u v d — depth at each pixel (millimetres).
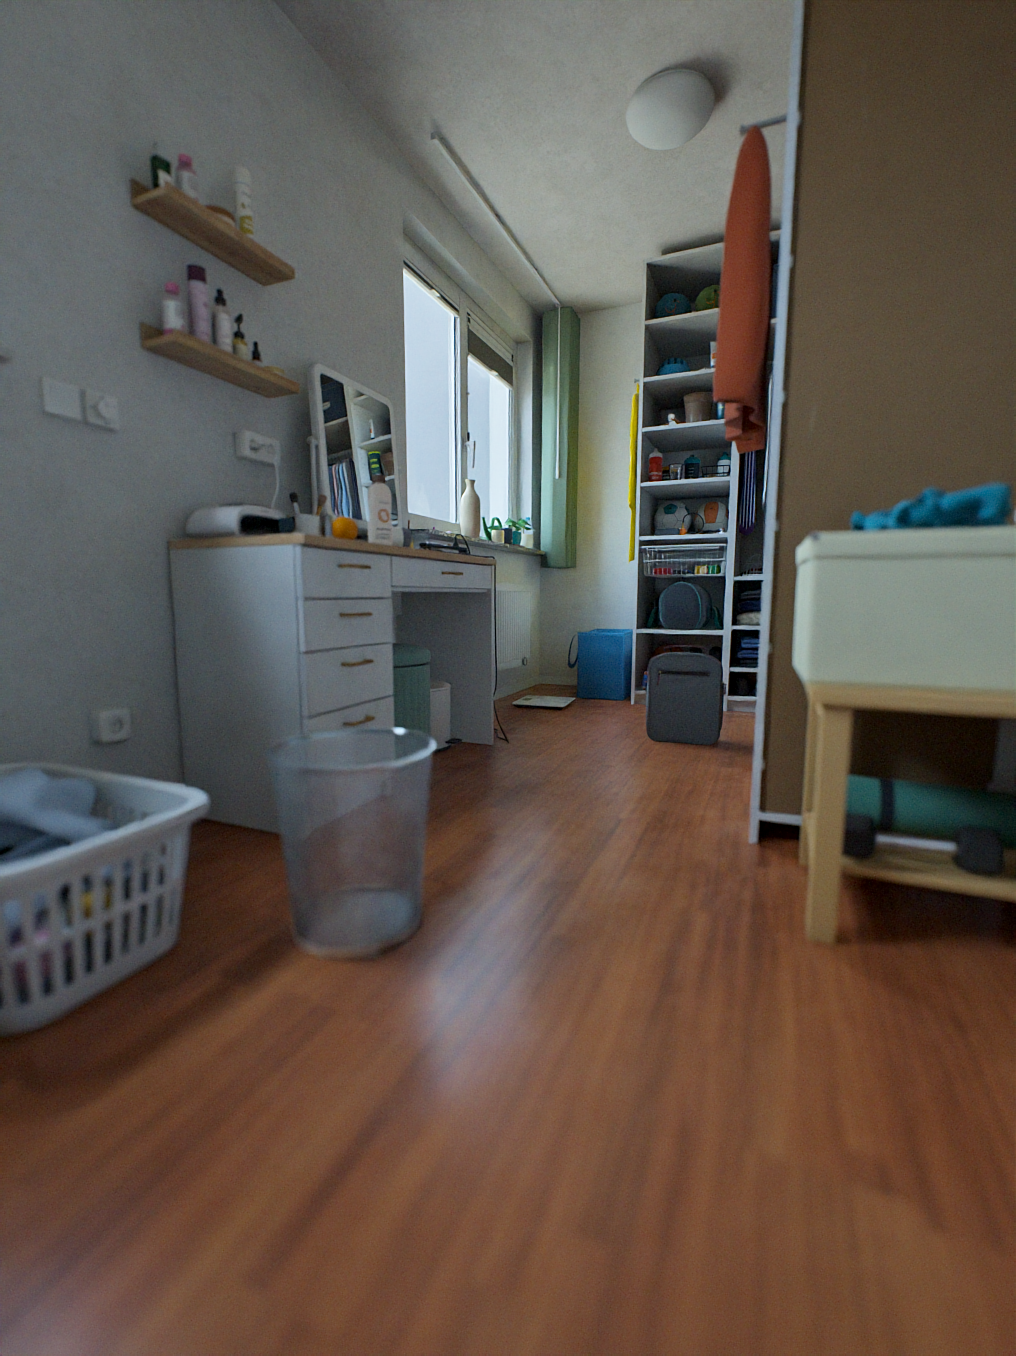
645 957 1045
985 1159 671
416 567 1918
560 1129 708
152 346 1524
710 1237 589
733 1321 521
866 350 1332
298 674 1490
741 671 3553
